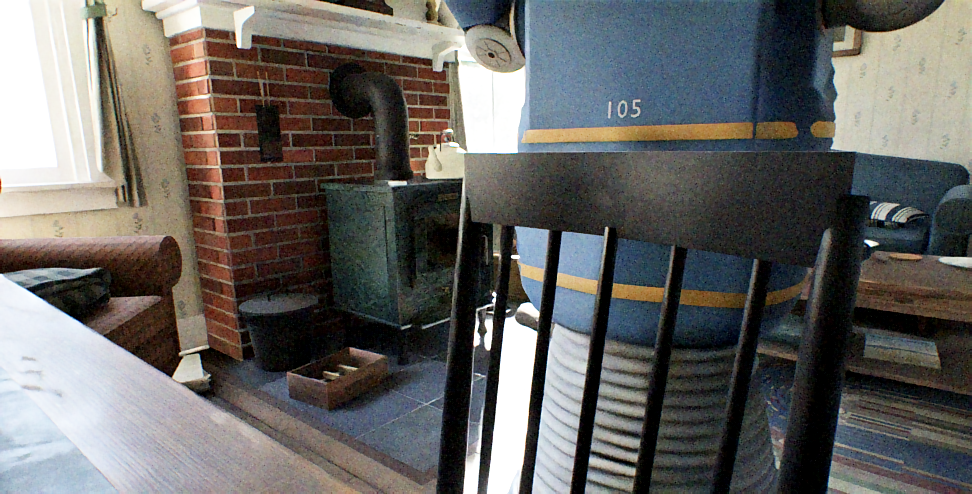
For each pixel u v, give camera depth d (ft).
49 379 1.124
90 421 0.947
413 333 8.829
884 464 5.056
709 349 2.737
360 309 7.825
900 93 10.130
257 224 7.723
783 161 1.246
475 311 2.125
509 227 1.984
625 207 1.620
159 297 5.403
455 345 2.116
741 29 2.296
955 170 9.334
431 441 5.597
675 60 2.473
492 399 2.029
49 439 0.882
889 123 10.305
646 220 1.571
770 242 1.295
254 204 7.658
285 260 8.113
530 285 3.088
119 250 5.451
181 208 7.906
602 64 2.678
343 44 8.315
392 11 8.424
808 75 2.365
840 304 1.181
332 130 8.441
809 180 1.207
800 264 1.246
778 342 6.777
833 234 1.179
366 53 8.754
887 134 10.352
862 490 4.689
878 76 10.292
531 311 9.161
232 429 0.912
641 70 2.570
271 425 6.010
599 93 2.711
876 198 10.079
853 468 5.008
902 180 9.795
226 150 7.309
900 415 5.955
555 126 2.887
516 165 1.880
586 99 2.758
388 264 7.261
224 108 7.200
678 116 2.506
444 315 7.714
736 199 1.348
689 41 2.425
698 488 2.709
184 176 7.885
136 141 7.385
